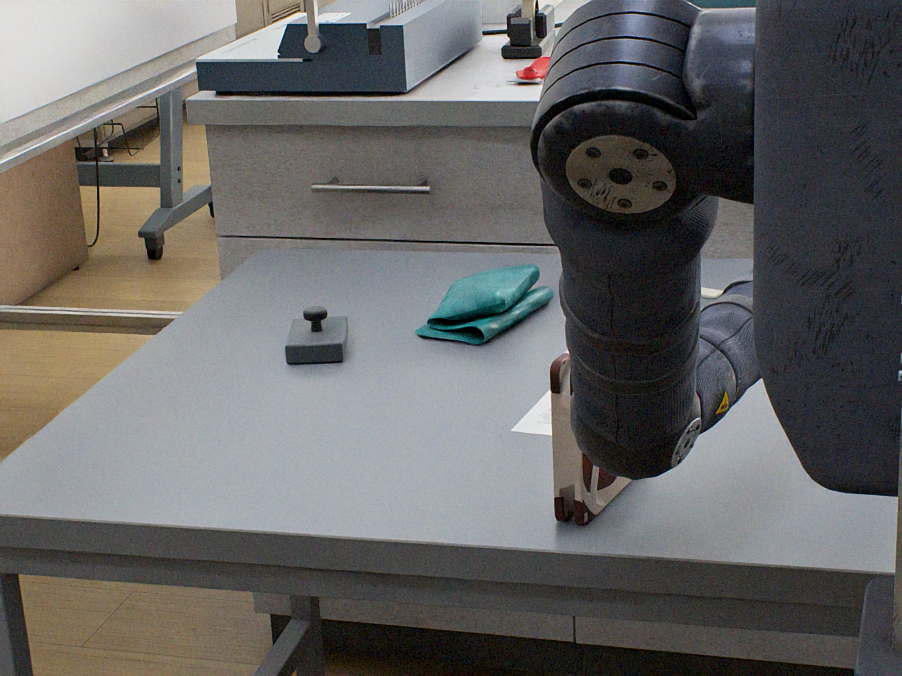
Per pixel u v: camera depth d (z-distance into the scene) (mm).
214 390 1691
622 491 1414
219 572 1413
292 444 1548
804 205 823
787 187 822
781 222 829
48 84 2644
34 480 1500
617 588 1314
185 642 2698
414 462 1494
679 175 915
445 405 1620
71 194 4675
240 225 2373
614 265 982
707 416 1242
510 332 1812
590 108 896
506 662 2567
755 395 1603
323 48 2235
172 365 1768
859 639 805
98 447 1565
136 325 3614
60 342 4145
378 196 2302
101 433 1598
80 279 4648
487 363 1724
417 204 2290
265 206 2353
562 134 912
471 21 2519
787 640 2360
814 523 1338
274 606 2575
